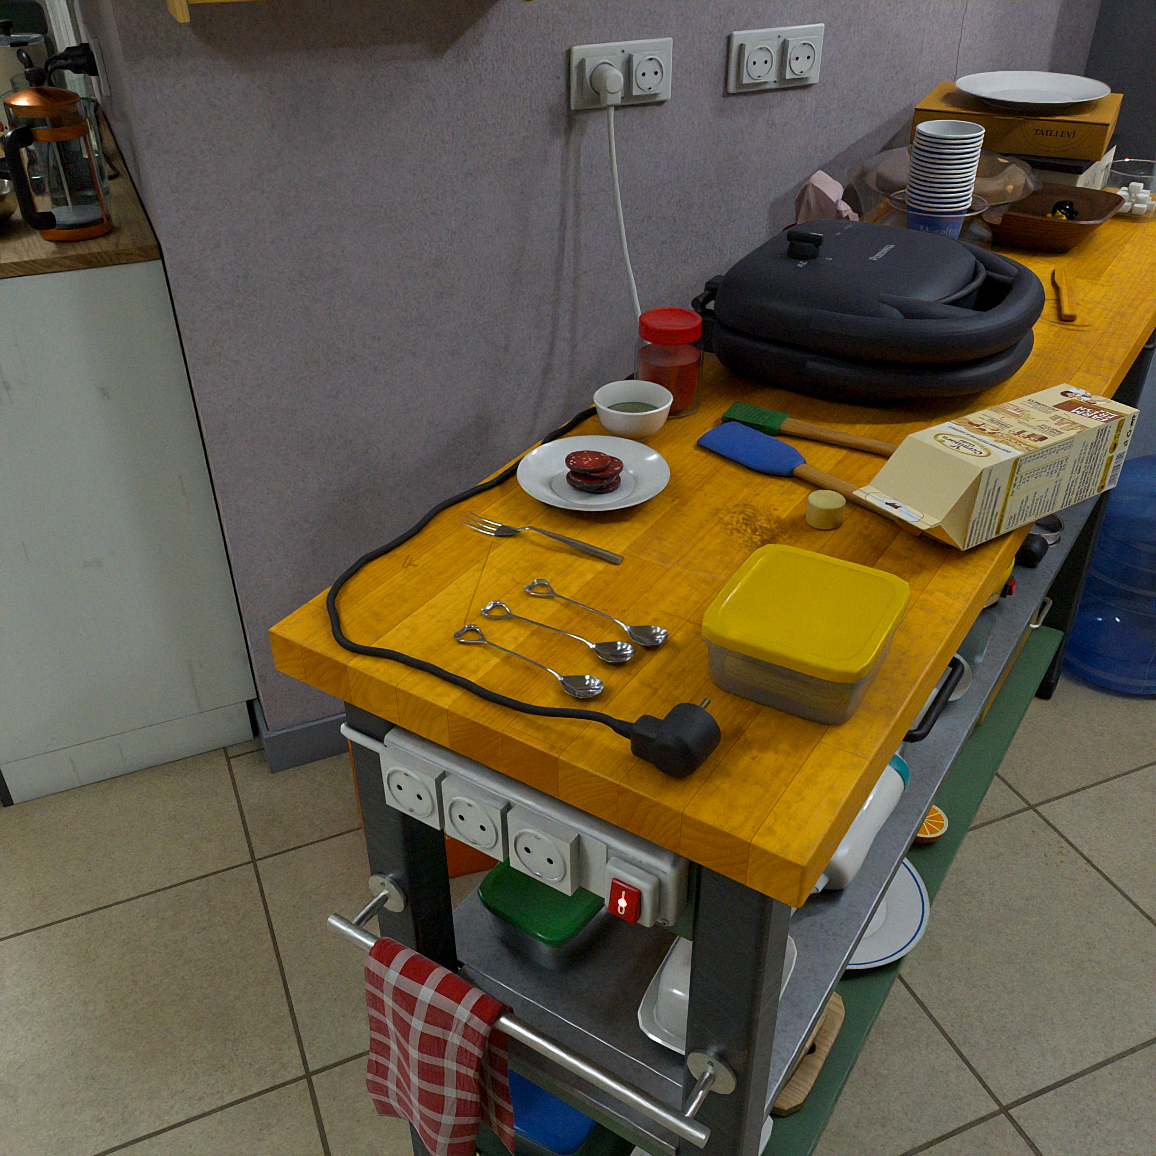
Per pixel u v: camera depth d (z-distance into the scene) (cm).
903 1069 154.4
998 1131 147.5
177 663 194.4
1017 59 188.8
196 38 140.5
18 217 168.4
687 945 105.3
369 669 81.2
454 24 151.3
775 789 71.2
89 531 176.3
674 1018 102.7
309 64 146.9
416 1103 100.1
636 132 168.9
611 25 159.5
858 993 145.4
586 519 97.9
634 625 85.3
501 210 166.7
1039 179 162.7
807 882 67.6
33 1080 154.4
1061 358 124.8
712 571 91.2
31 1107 151.3
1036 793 196.5
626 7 159.1
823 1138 146.7
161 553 182.9
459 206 163.9
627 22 160.2
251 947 171.3
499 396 182.3
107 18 148.4
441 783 82.7
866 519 97.6
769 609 77.9
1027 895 178.5
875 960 147.0
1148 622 236.6
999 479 89.2
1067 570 201.7
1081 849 186.1
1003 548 94.0
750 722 76.3
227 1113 150.1
